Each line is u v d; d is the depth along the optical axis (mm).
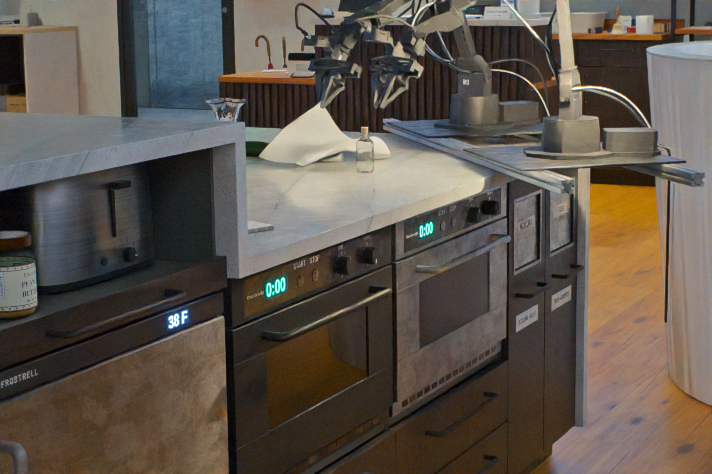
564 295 3897
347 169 3461
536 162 3258
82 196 2208
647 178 8974
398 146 3886
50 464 2045
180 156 2411
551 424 3878
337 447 2832
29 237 2039
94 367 2120
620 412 4482
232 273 2413
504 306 3522
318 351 2798
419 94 7597
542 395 3801
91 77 11212
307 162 3502
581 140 3322
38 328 2002
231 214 2396
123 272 2304
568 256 3905
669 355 4800
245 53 10574
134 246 2326
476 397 3405
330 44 3606
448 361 3247
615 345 5265
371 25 3667
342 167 3497
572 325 3973
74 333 2010
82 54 11215
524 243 3625
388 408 3040
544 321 3778
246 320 2482
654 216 7917
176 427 2316
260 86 8012
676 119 4445
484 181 3300
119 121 2422
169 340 2282
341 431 2816
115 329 2169
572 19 9077
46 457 2036
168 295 2260
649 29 8780
